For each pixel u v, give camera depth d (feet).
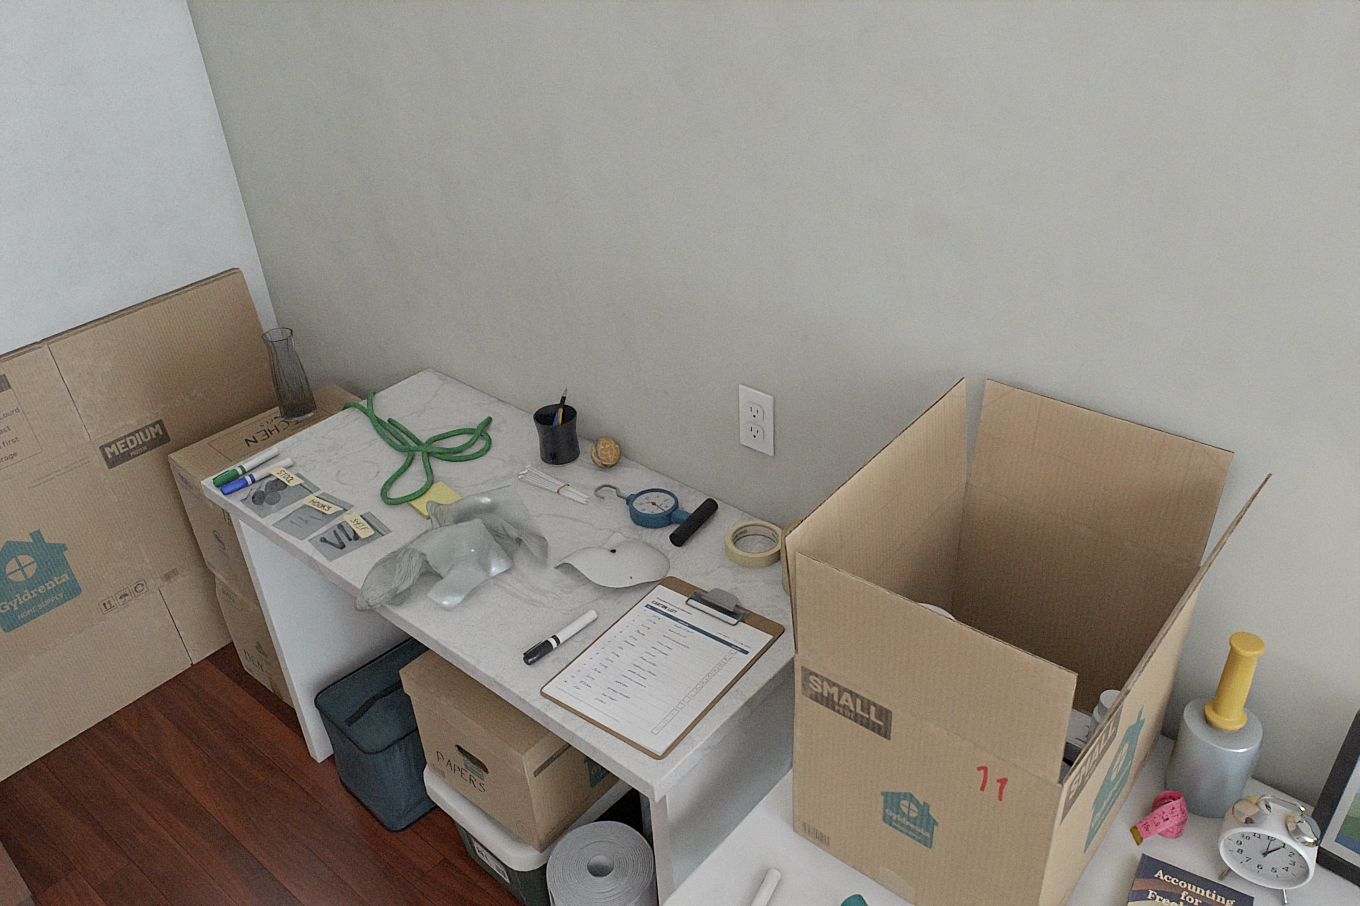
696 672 5.391
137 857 7.789
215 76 8.243
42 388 8.003
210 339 8.829
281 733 8.669
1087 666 5.113
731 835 4.783
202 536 8.399
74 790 8.311
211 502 7.839
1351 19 3.479
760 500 6.341
